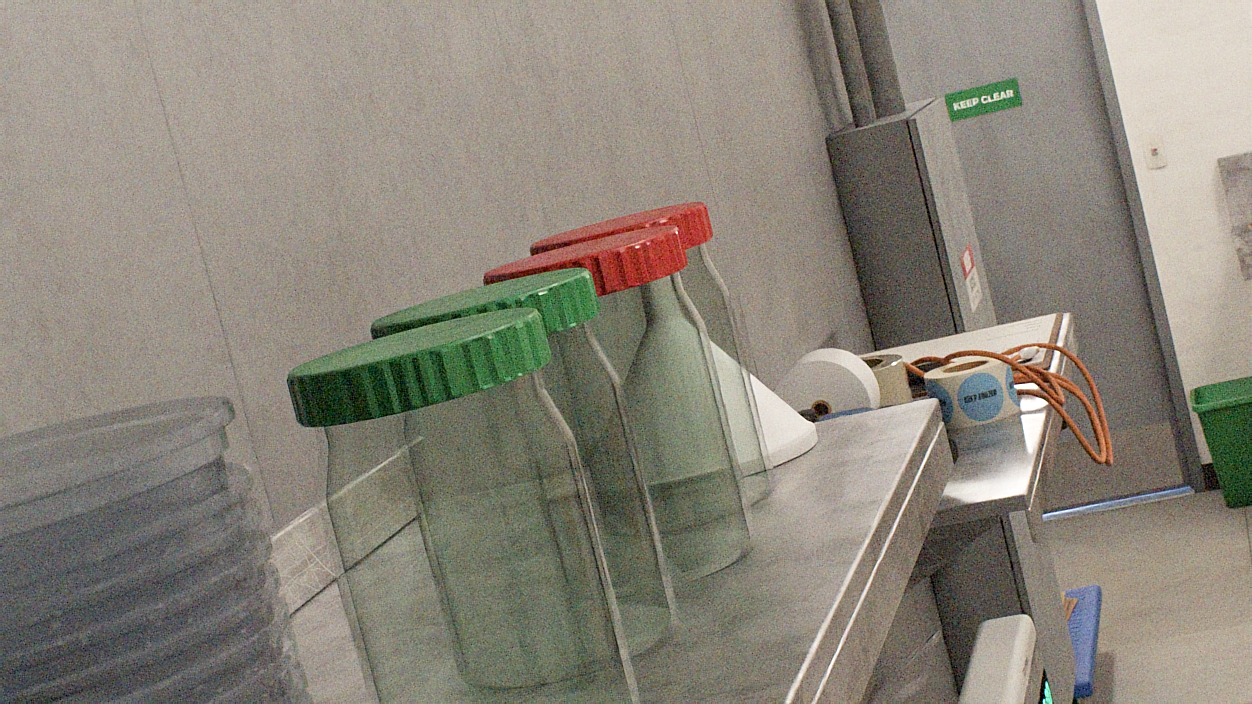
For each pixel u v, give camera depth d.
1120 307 8.400
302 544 1.043
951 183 2.927
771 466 1.015
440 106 1.385
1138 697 6.278
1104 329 8.425
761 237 2.243
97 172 0.942
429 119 1.360
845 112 2.942
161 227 0.988
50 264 0.889
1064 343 2.258
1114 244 8.370
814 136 2.672
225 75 1.088
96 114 0.953
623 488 1.083
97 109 0.954
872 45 2.867
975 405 1.938
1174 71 8.165
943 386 1.946
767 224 2.286
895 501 0.965
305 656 0.927
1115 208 8.349
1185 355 8.309
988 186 8.436
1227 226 8.208
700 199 2.018
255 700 0.519
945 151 2.939
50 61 0.924
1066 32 8.291
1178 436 8.427
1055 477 8.546
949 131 3.035
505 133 1.501
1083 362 8.460
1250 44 8.095
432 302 0.829
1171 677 6.377
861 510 0.939
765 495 1.019
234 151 1.079
